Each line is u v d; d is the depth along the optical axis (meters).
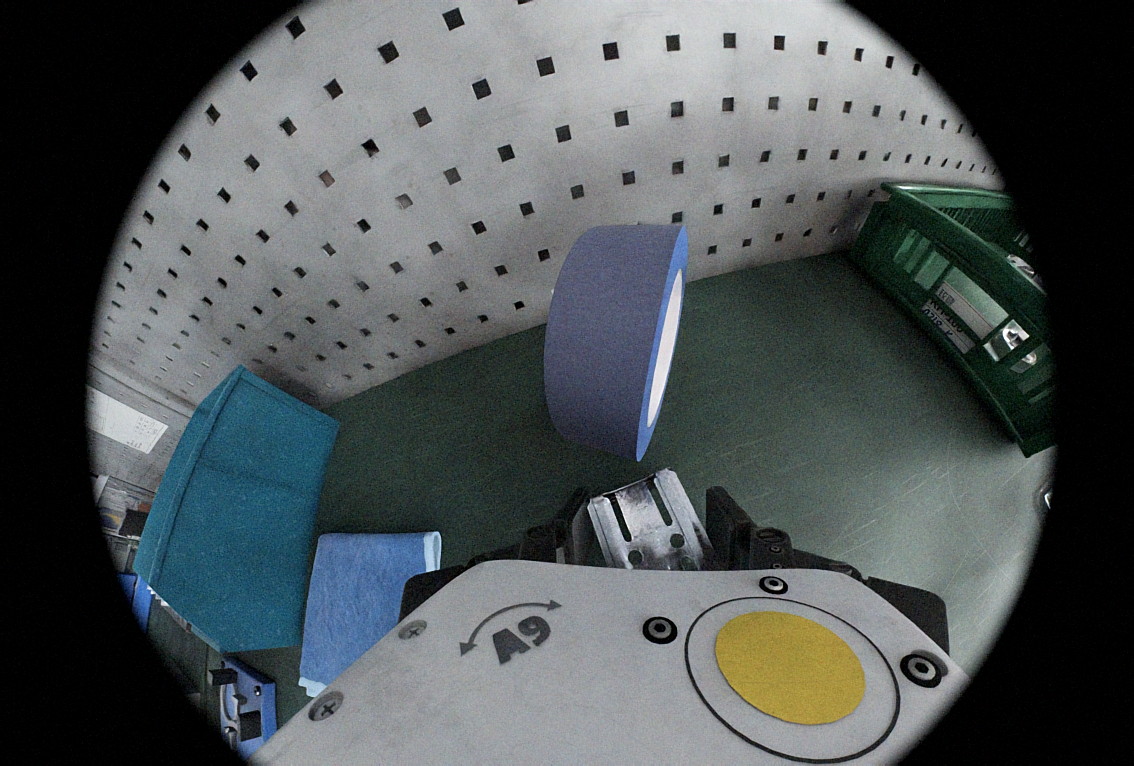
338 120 0.085
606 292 0.078
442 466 0.194
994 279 0.072
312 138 0.087
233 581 0.111
